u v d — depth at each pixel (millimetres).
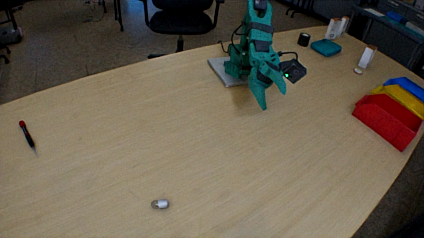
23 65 2078
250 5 548
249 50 523
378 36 2652
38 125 528
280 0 4368
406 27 1222
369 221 1172
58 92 629
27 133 490
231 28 3031
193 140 543
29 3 3732
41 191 403
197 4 1931
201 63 798
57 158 466
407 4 2170
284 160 519
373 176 497
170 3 1908
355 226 403
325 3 3634
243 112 629
